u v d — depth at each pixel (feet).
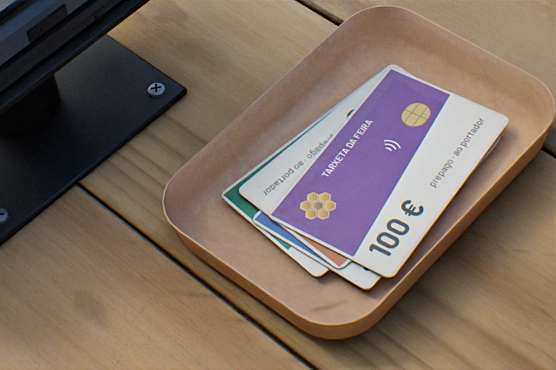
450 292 1.781
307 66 1.981
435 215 1.829
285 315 1.746
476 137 1.905
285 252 1.826
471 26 2.069
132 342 1.779
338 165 1.897
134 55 2.086
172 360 1.756
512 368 1.703
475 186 1.879
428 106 1.948
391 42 2.043
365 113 1.951
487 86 1.969
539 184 1.875
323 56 1.998
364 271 1.790
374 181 1.874
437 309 1.766
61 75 2.074
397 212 1.838
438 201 1.843
